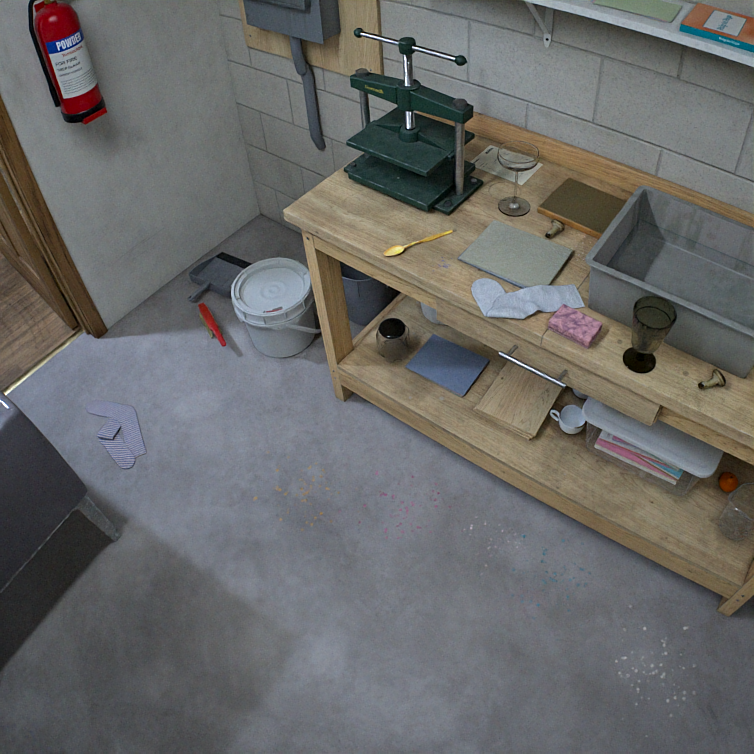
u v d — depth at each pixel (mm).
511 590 1771
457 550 1868
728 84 1429
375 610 1725
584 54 1614
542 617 1706
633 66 1553
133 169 2339
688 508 1726
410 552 1863
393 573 1812
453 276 1512
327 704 1516
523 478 1851
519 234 1604
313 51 2168
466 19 1760
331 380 2347
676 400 1247
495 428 1946
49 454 1480
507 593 1764
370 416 2233
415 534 1907
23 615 1617
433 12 1809
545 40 1652
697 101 1504
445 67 1907
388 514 1957
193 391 2296
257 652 1616
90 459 2058
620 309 1371
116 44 2051
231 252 2864
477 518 1947
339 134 2379
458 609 1729
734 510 1711
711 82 1453
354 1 1928
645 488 1781
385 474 2064
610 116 1679
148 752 1371
